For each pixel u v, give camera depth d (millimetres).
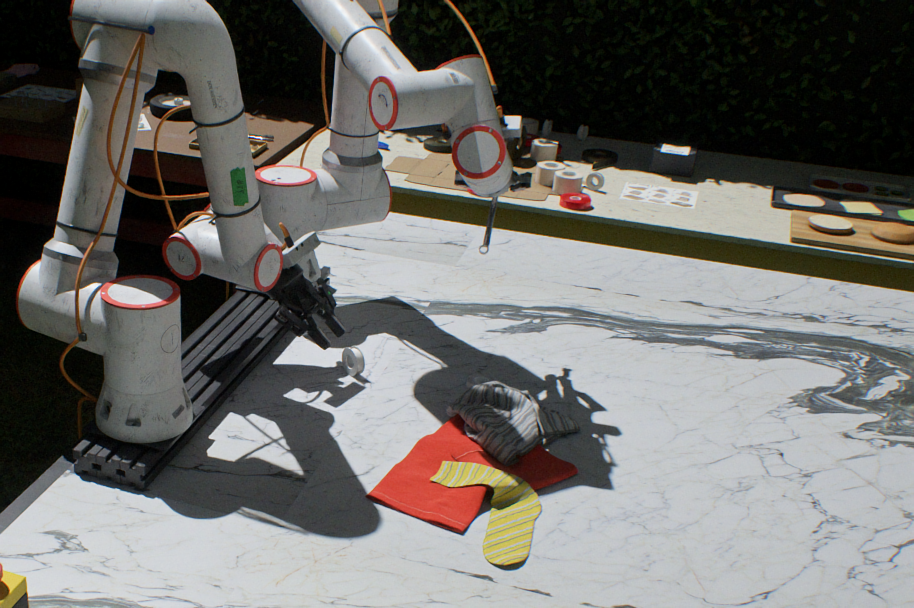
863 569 1537
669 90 3671
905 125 3446
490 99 1729
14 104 3848
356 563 1532
